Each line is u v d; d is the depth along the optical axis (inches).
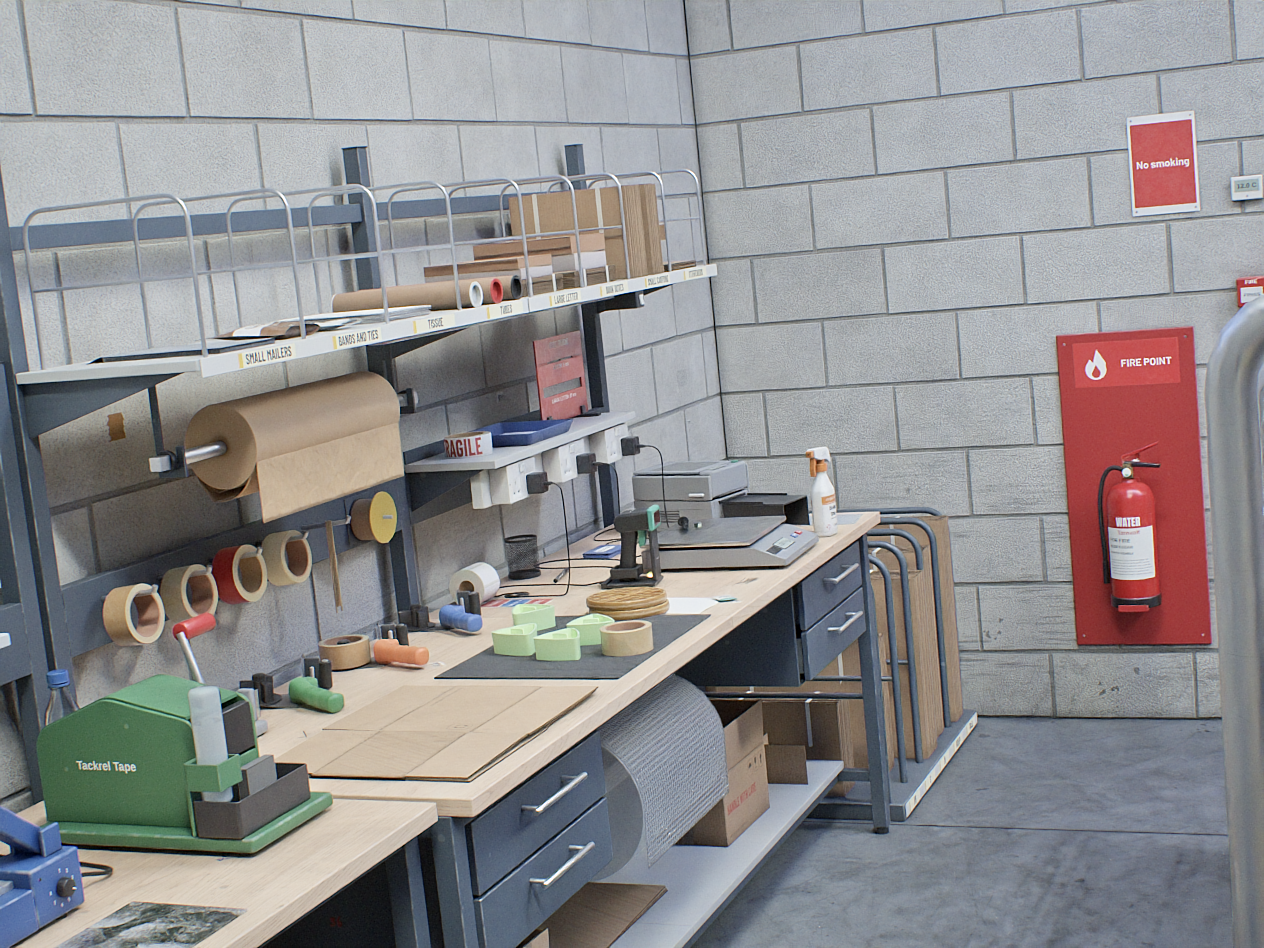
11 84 124.79
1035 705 239.83
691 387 239.39
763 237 243.38
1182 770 213.49
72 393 119.19
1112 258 226.96
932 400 238.41
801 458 246.51
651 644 144.85
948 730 231.86
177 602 130.17
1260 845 32.49
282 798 108.59
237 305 141.88
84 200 131.31
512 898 120.32
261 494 126.84
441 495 171.77
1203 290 223.61
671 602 162.58
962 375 236.39
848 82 235.77
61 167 129.18
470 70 186.41
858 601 195.73
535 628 148.66
